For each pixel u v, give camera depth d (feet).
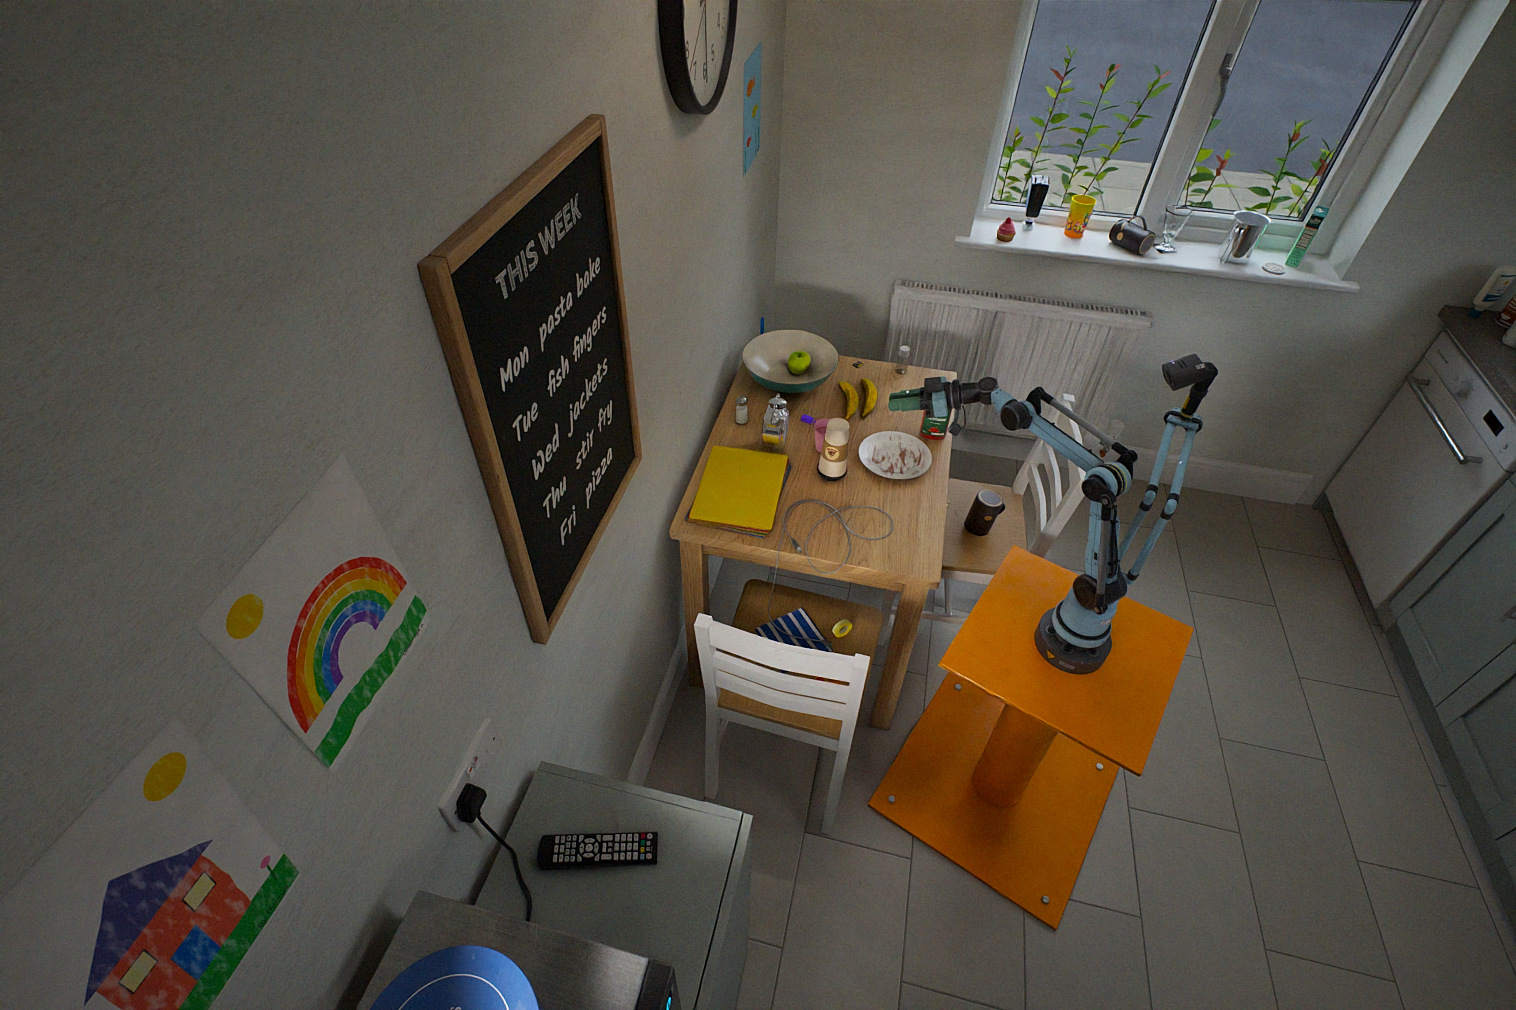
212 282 1.942
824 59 8.039
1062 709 5.397
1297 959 6.357
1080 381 9.530
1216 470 10.161
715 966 3.811
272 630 2.348
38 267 1.550
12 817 1.689
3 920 1.706
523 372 3.530
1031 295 9.217
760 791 7.346
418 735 3.291
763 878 6.779
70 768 1.799
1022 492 8.152
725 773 7.473
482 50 2.885
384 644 2.929
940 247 9.092
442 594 3.282
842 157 8.668
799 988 6.178
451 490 3.208
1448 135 7.188
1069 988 6.194
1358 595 9.130
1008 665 5.654
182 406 1.920
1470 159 7.270
